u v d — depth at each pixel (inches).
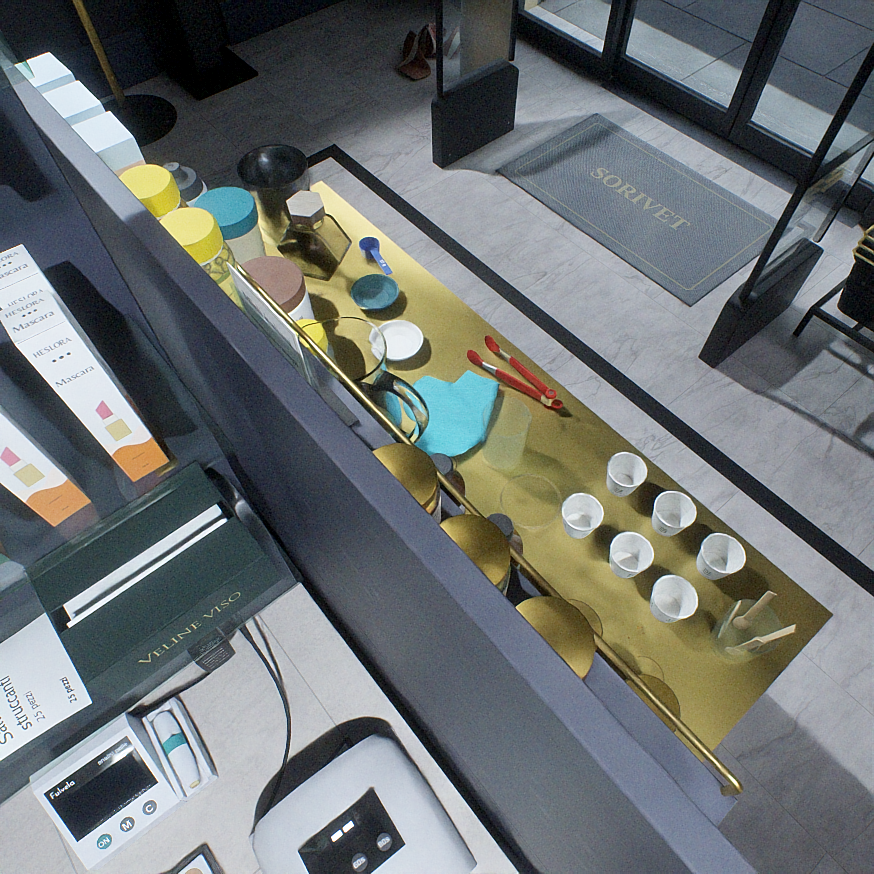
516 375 39.66
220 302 16.33
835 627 67.42
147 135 112.60
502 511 34.88
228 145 111.66
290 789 33.03
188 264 17.05
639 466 34.64
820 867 56.74
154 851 31.75
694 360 85.92
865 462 77.53
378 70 123.17
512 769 18.58
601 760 10.80
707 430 80.18
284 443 17.73
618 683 20.63
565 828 17.06
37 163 14.90
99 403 13.62
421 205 102.93
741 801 59.36
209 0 121.10
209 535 22.85
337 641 36.86
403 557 13.76
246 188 42.24
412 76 121.33
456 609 12.57
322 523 20.92
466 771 30.32
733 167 106.63
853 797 59.46
